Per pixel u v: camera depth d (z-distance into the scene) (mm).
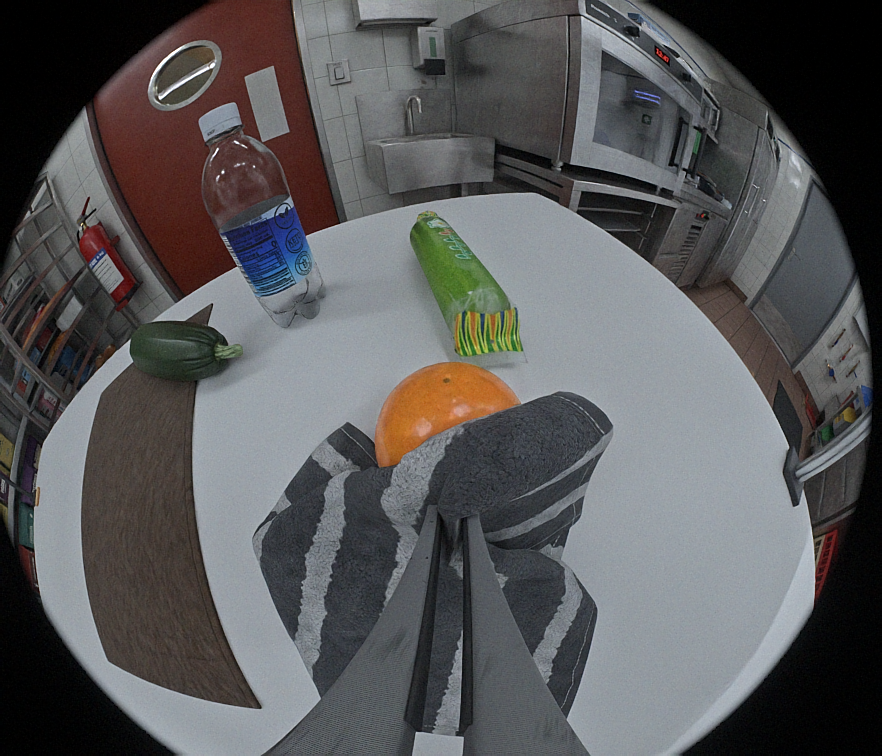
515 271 267
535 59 264
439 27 298
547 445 74
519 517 99
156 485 149
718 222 782
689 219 728
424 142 578
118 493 139
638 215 839
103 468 153
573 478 96
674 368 185
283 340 233
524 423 78
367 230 354
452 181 720
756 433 131
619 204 796
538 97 366
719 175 616
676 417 159
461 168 685
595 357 197
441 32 321
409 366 204
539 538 116
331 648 92
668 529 116
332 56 364
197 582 109
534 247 299
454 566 76
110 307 625
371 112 626
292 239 177
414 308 240
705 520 109
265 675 79
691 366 184
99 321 589
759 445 123
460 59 441
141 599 83
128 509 132
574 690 67
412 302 246
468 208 383
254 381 208
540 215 366
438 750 50
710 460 133
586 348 203
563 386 184
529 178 609
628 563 111
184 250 762
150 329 172
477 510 72
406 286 261
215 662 73
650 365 189
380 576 111
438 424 93
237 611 105
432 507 83
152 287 740
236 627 97
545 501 99
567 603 88
